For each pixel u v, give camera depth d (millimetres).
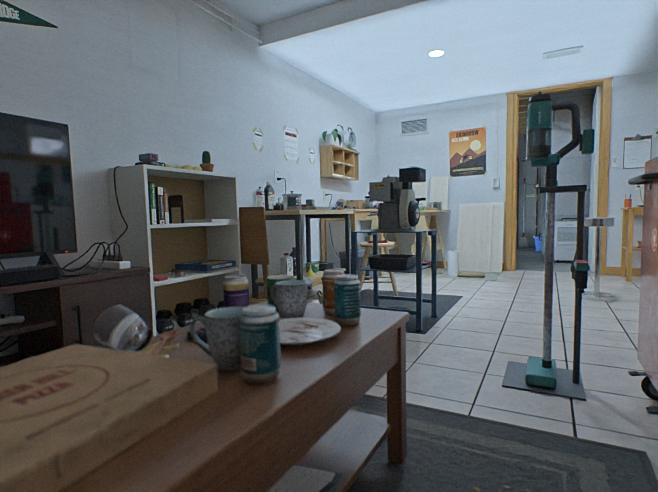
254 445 559
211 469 465
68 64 1957
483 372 1776
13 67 1757
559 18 2865
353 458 976
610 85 4169
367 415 1184
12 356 1680
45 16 1865
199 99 2692
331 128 4329
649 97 4042
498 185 4715
